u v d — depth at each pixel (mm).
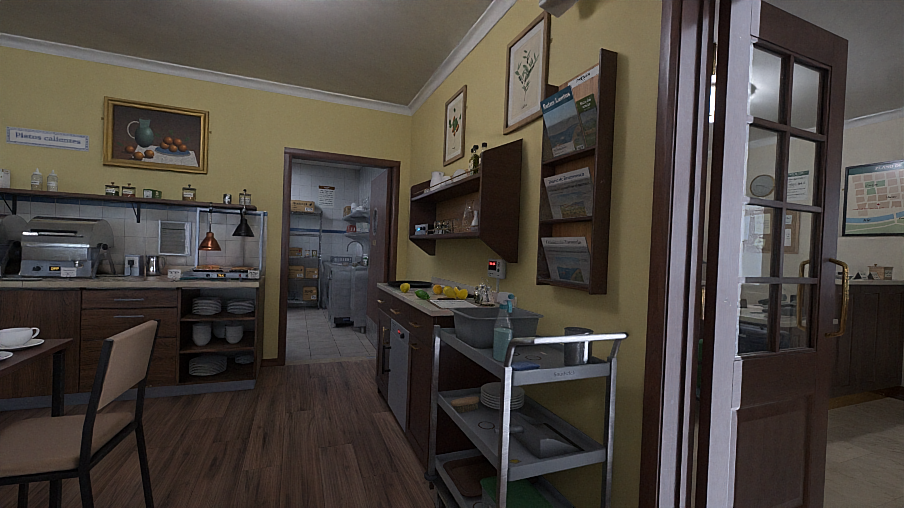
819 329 1524
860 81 3199
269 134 3721
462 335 1693
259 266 3613
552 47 1894
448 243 3100
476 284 2601
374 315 4627
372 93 3846
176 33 2867
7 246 2807
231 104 3597
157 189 3405
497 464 1226
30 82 3079
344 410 2841
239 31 2805
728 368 1314
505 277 2208
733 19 1273
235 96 3607
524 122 2067
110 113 3252
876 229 3871
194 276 3109
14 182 3061
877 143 3890
